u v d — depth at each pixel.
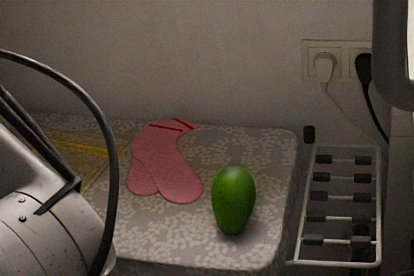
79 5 1.063
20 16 1.089
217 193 0.785
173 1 1.035
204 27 1.043
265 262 0.734
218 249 0.758
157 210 0.838
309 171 0.941
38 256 0.349
